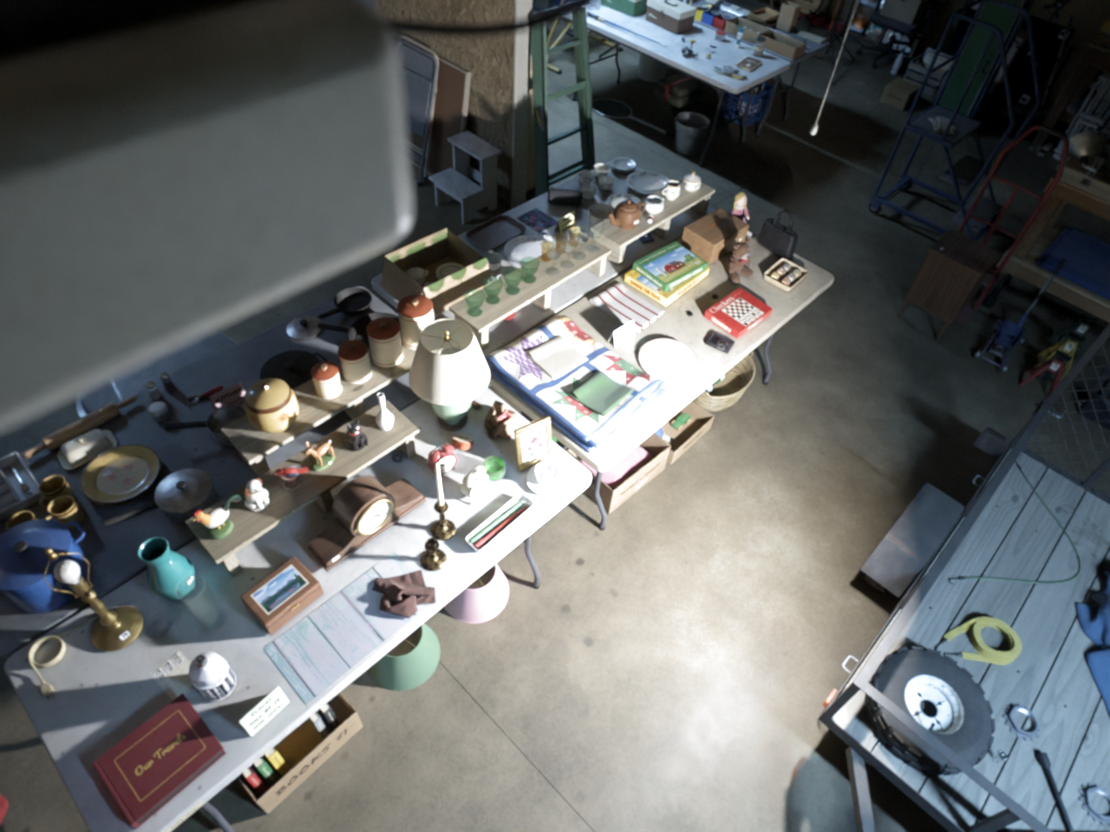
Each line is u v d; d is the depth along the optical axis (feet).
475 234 12.309
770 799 8.937
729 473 12.340
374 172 1.269
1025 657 9.000
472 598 9.917
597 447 9.223
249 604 7.330
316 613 7.596
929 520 10.112
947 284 14.322
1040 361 14.945
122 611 7.371
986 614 9.367
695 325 11.177
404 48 16.437
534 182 17.758
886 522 11.901
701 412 12.901
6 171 0.867
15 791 8.346
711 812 8.789
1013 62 21.364
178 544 8.011
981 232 17.298
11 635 7.187
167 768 6.391
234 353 10.030
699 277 11.811
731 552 11.292
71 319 1.020
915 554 9.730
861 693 8.536
